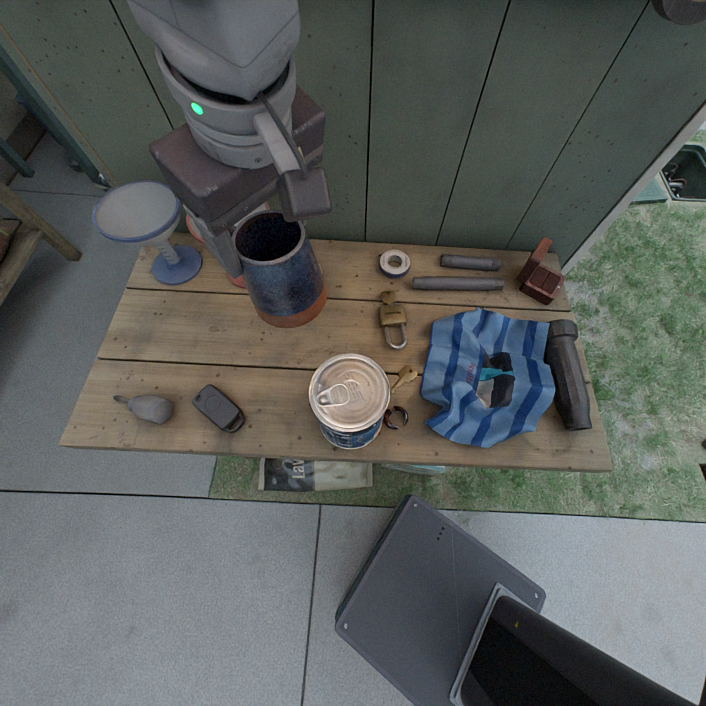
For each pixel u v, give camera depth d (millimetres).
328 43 351
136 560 1112
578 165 459
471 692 756
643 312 1501
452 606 883
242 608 1065
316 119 236
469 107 398
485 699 701
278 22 158
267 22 153
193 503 1187
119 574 1095
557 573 1131
